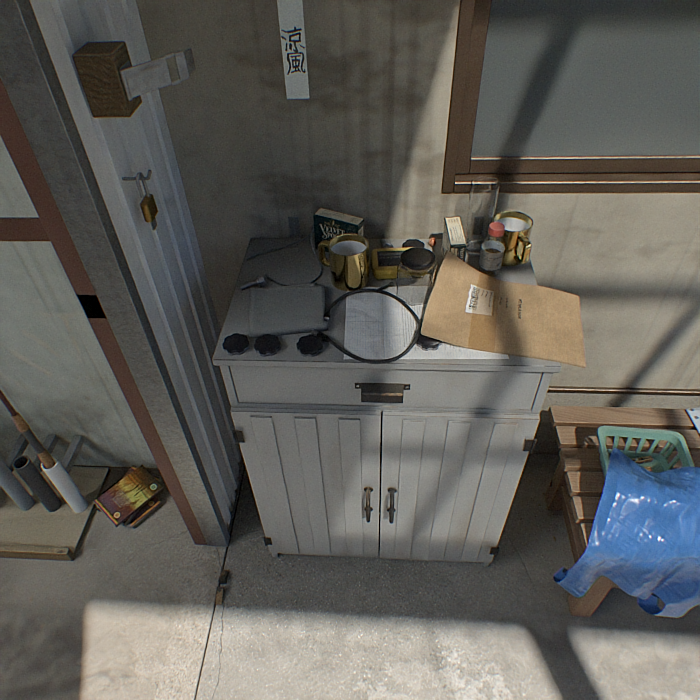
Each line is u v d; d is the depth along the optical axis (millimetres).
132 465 1851
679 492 1179
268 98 1096
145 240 1051
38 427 1731
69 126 787
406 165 1176
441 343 1034
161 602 1552
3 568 1639
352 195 1233
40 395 1617
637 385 1600
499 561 1601
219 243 1345
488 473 1226
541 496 1742
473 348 1021
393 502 1274
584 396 1635
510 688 1375
